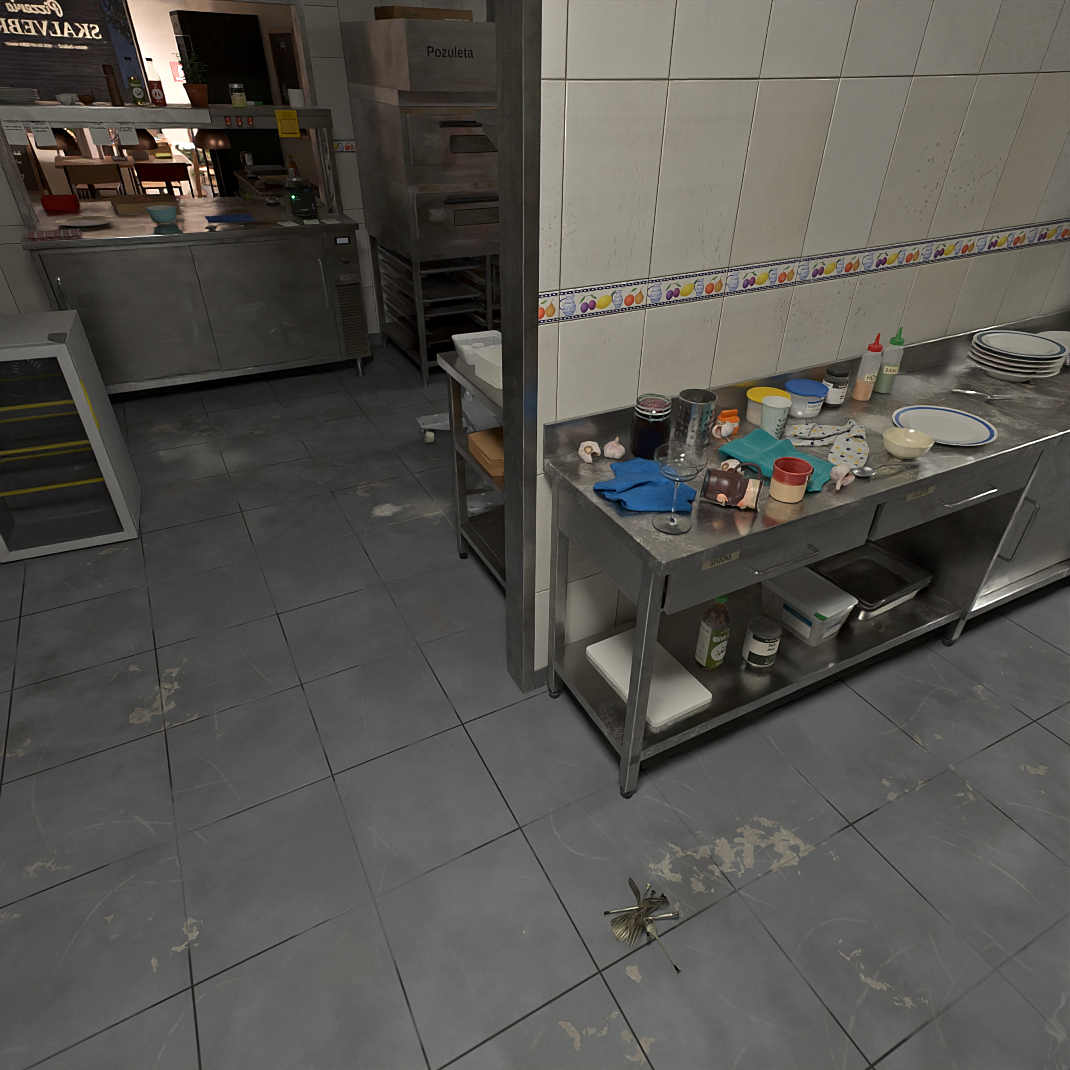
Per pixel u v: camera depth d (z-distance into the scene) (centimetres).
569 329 174.3
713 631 209.5
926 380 238.6
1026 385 235.5
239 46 600.6
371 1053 151.8
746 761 215.1
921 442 192.9
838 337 222.5
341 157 453.2
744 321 200.5
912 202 208.6
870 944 172.0
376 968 165.3
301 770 209.9
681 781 208.7
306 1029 155.3
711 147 168.3
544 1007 159.2
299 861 186.5
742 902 179.4
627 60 149.1
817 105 176.7
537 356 173.5
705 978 164.7
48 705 230.0
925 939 173.5
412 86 349.6
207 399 433.8
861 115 184.5
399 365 488.8
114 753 214.6
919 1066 152.3
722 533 159.2
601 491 173.8
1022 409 219.1
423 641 256.8
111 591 278.3
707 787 207.1
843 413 215.4
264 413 418.7
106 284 376.5
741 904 179.0
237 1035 154.5
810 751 218.8
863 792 207.0
